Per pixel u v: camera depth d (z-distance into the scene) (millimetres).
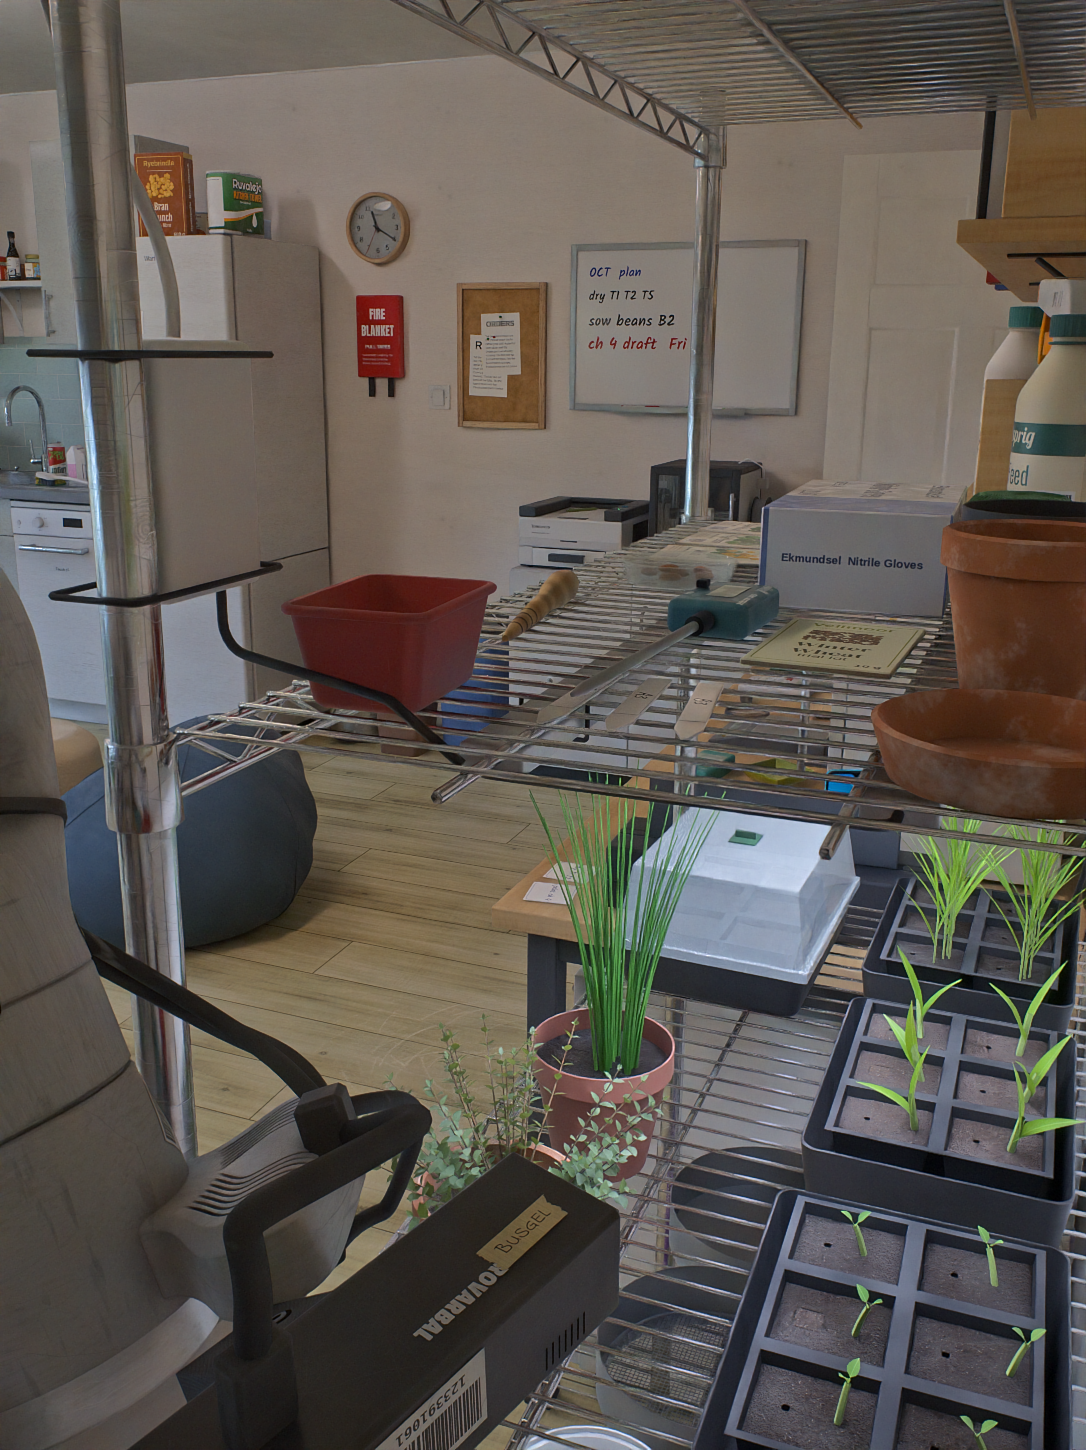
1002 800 474
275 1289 267
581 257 4489
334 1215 288
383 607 680
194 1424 218
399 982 3056
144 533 529
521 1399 251
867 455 4115
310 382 4857
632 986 879
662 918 878
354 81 4648
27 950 293
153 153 4529
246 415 595
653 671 695
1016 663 606
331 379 4969
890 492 960
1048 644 597
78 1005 301
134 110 5002
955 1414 646
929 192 3866
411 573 5044
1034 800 471
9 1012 286
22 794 314
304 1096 309
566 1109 887
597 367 4562
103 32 478
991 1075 952
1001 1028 1010
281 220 4885
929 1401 650
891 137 4049
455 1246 256
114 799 552
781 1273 735
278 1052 334
